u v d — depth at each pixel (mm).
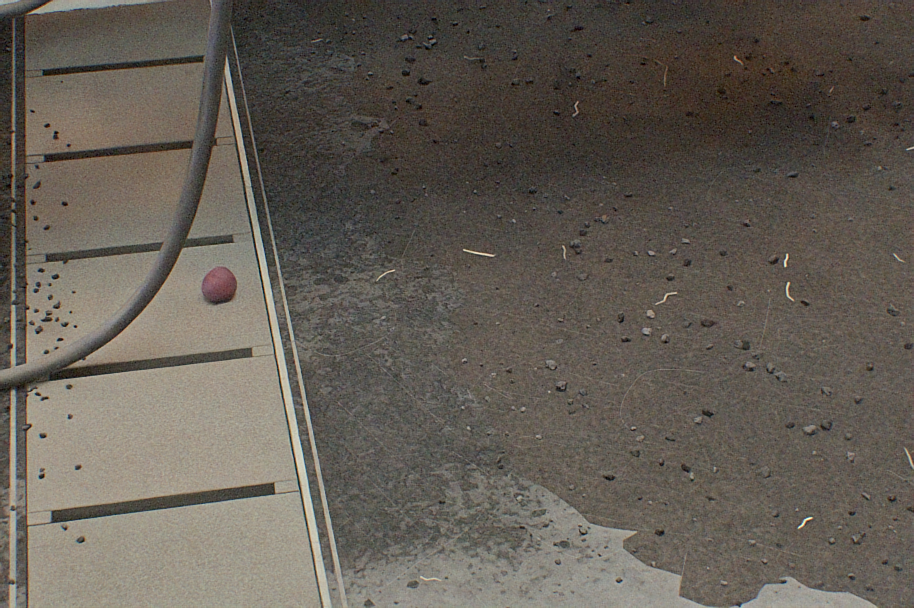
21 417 2562
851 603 2279
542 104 3267
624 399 2594
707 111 3242
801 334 2715
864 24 3516
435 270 2856
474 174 3078
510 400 2594
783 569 2325
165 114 3239
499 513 2408
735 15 3543
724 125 3205
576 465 2483
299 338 2717
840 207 2995
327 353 2688
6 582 2305
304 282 2833
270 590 2294
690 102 3267
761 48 3432
